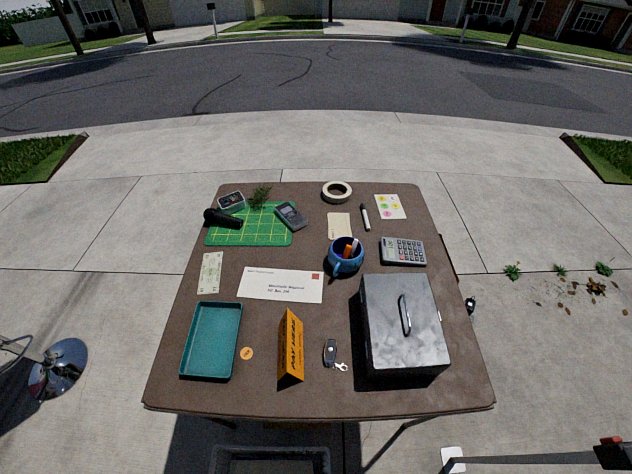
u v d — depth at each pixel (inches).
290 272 30.89
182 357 22.95
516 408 42.80
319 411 20.99
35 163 106.67
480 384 21.93
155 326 54.77
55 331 52.52
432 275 30.53
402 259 31.31
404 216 37.41
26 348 36.31
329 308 27.86
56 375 44.81
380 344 21.68
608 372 45.70
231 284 29.79
